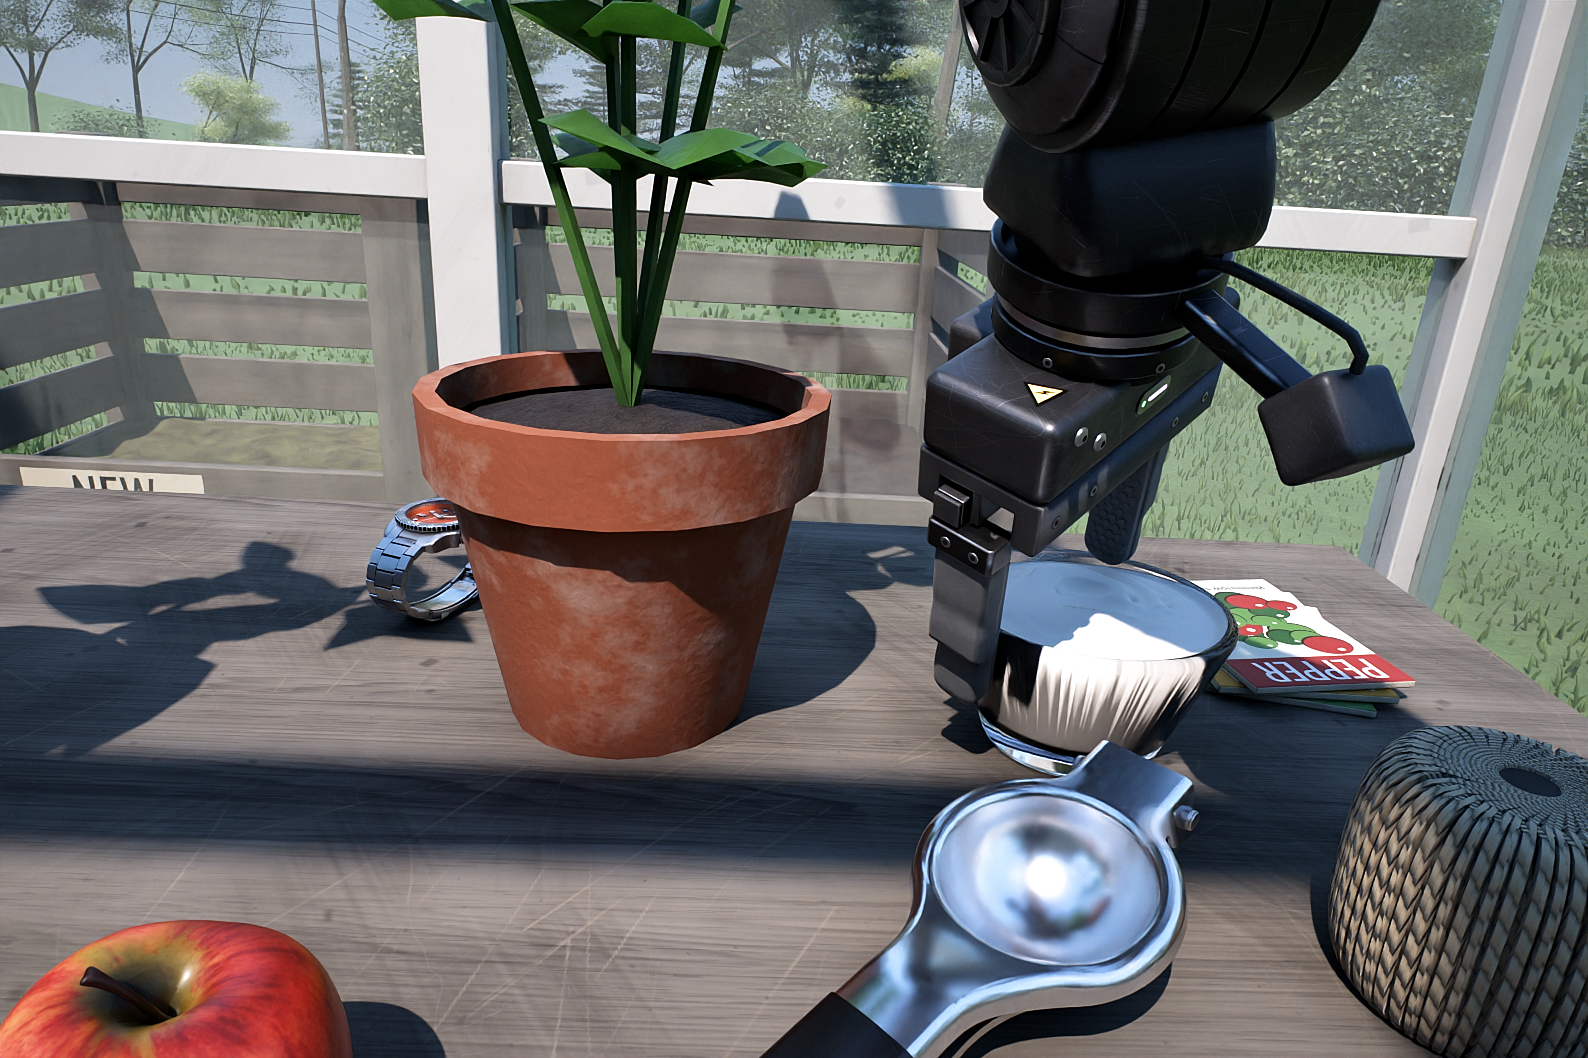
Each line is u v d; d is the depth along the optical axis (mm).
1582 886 239
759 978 282
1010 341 304
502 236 611
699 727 386
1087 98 233
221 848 320
